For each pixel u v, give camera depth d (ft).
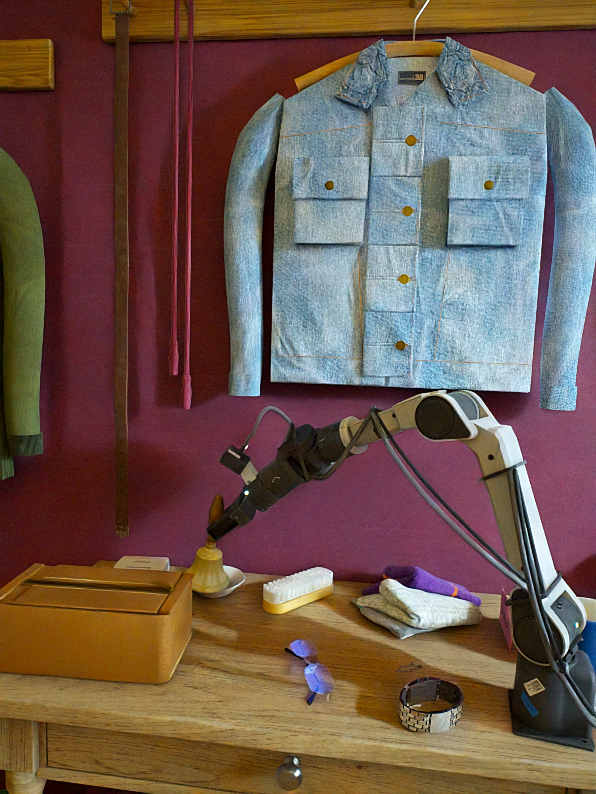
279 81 3.364
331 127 3.099
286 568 3.688
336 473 3.578
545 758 2.116
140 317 3.629
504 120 2.983
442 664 2.704
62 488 3.827
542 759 2.111
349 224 3.066
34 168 3.610
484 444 2.337
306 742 2.203
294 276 3.217
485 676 2.620
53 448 3.803
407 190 3.062
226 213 3.259
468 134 3.016
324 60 3.320
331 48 3.308
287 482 2.996
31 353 3.467
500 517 2.313
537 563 2.157
